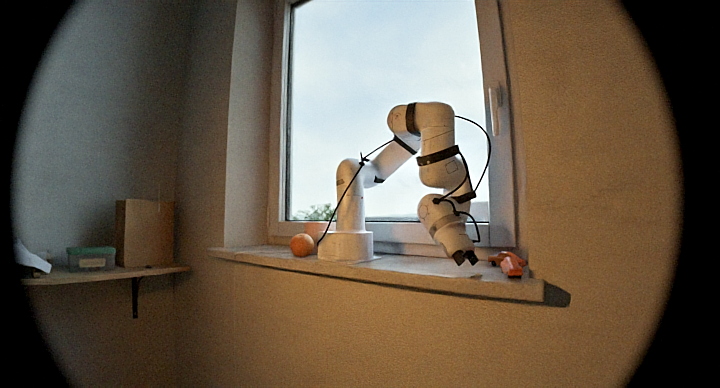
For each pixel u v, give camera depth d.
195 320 1.215
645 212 0.425
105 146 1.133
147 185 1.276
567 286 0.491
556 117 0.516
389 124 0.722
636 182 0.436
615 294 0.444
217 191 1.154
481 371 0.565
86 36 1.044
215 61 1.237
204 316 1.172
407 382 0.656
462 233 0.606
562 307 0.493
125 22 1.178
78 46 1.021
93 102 1.090
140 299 1.222
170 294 1.336
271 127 1.264
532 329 0.519
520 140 0.730
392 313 0.690
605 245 0.460
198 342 1.197
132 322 1.184
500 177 0.735
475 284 0.532
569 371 0.474
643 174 0.429
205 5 1.353
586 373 0.456
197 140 1.277
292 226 1.156
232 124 1.155
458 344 0.597
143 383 1.188
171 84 1.372
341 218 0.784
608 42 0.461
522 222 0.718
